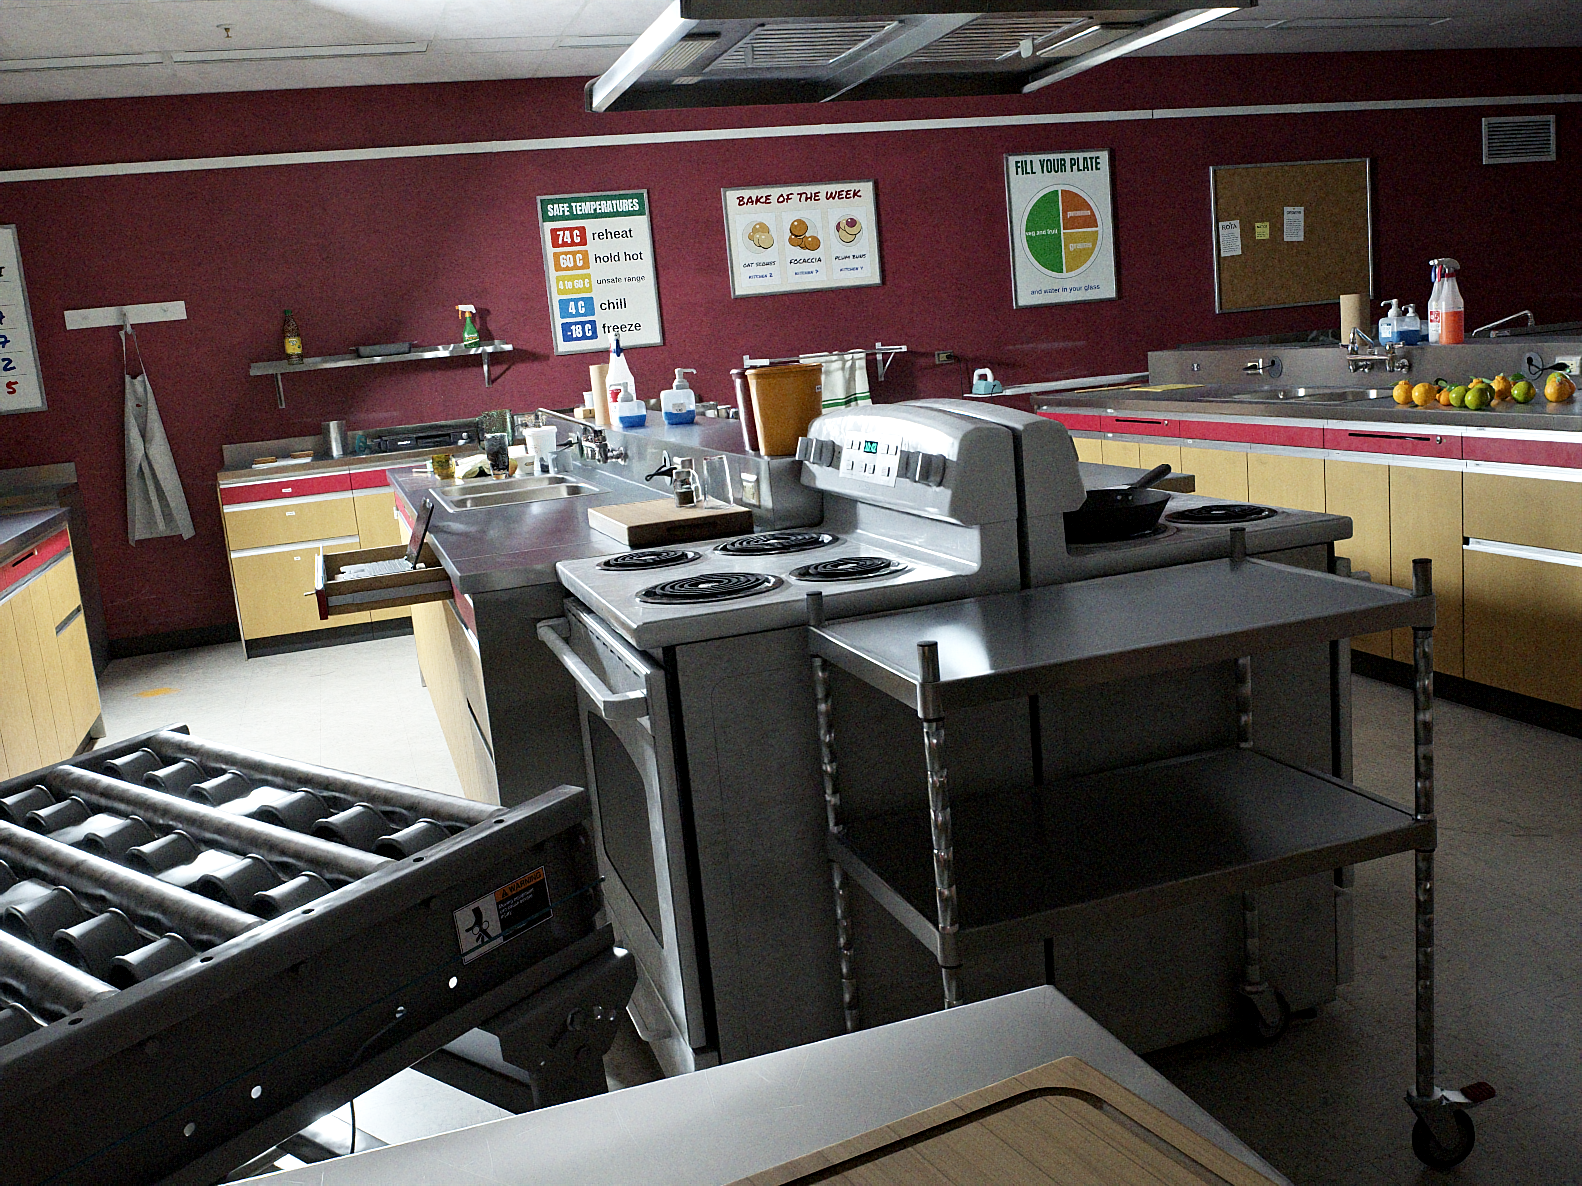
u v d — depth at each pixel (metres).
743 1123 0.744
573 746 2.882
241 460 7.315
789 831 2.223
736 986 2.234
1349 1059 2.458
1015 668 1.772
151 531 7.250
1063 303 8.635
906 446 2.424
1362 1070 2.419
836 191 8.102
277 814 1.802
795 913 2.246
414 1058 1.479
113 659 7.271
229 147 7.104
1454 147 9.380
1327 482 4.783
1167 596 2.134
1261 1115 2.317
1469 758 3.916
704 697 2.149
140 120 6.961
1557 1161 2.113
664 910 2.260
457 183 7.470
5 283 6.870
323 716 5.639
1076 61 2.787
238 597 6.847
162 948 1.430
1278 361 5.906
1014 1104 0.664
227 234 7.160
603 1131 0.749
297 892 1.535
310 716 5.659
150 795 1.907
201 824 1.790
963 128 8.295
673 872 2.176
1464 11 7.951
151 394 7.104
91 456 7.113
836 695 2.214
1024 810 2.226
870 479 2.560
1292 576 2.194
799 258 8.092
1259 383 6.054
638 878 2.628
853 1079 0.778
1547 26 8.671
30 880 1.710
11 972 1.422
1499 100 9.408
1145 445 5.828
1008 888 1.931
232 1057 1.371
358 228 7.351
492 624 2.796
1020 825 2.163
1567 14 8.301
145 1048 1.289
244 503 6.808
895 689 1.824
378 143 7.320
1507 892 3.052
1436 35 8.689
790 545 2.665
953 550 2.355
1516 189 9.586
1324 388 5.483
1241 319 9.059
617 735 2.448
